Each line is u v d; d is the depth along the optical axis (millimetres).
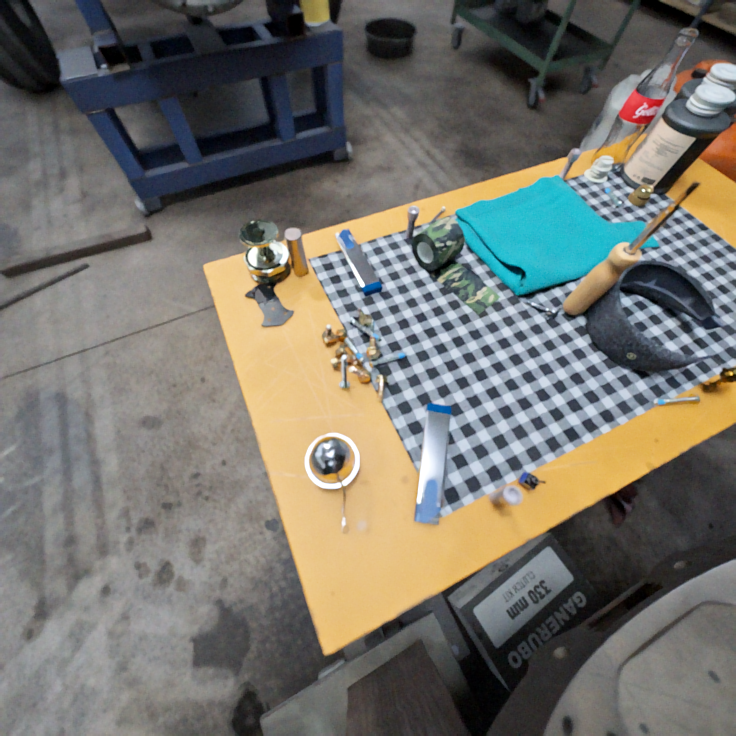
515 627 811
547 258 459
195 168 1539
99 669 861
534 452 351
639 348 363
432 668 507
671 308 440
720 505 1067
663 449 355
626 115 502
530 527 319
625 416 370
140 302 1394
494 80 2299
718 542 336
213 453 1116
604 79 2331
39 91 2138
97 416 1167
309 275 457
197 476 1082
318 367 393
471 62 2414
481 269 466
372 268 463
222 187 1738
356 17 2739
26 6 2030
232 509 1039
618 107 1597
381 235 494
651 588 319
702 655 266
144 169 1616
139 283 1440
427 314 429
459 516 322
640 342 358
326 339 390
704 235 504
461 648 880
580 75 2352
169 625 905
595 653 277
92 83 1169
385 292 445
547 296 446
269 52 1310
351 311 430
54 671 858
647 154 514
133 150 1535
